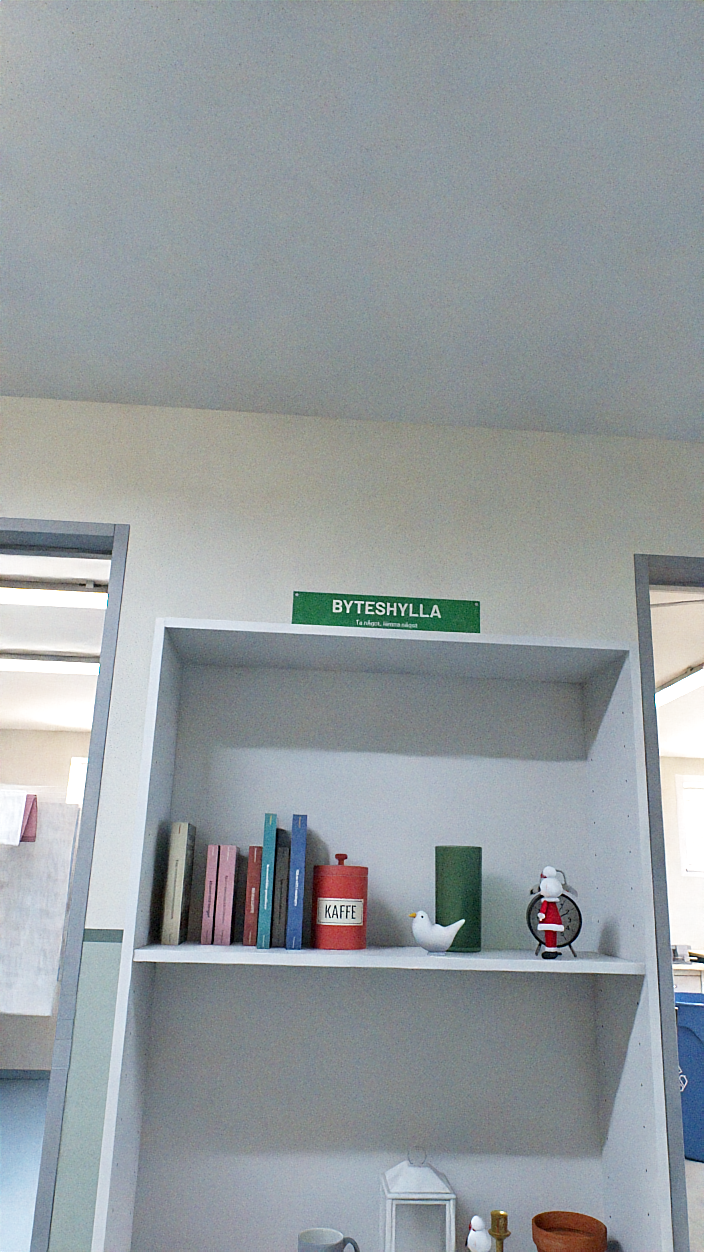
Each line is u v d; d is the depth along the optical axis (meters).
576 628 1.987
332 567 1.983
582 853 1.829
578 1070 1.713
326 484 2.038
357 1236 1.607
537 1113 1.686
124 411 2.050
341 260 1.560
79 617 3.758
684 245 1.497
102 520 1.972
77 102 1.258
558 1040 1.725
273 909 1.752
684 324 1.704
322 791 1.823
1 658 4.329
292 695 1.874
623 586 2.023
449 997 1.732
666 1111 1.721
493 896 1.791
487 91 1.220
